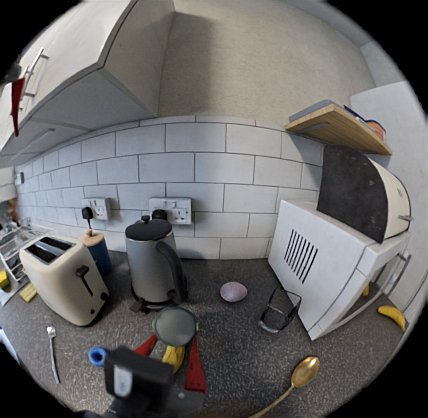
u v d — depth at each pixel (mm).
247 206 473
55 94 107
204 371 150
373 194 126
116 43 95
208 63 326
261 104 372
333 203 239
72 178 448
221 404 74
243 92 361
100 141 407
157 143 416
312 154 408
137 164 437
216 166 437
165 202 436
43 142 292
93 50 76
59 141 368
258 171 437
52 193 469
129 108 289
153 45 207
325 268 203
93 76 117
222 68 332
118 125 393
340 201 216
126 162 434
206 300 344
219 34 267
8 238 326
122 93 206
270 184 449
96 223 508
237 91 361
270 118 386
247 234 506
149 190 463
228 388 109
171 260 236
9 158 198
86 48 69
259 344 201
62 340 112
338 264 170
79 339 144
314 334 163
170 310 149
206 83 355
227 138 409
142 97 261
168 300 308
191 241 517
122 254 527
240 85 353
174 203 436
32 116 111
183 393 51
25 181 442
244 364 159
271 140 404
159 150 423
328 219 232
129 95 222
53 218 513
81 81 114
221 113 389
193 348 132
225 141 413
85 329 178
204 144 417
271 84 342
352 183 178
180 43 288
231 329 251
